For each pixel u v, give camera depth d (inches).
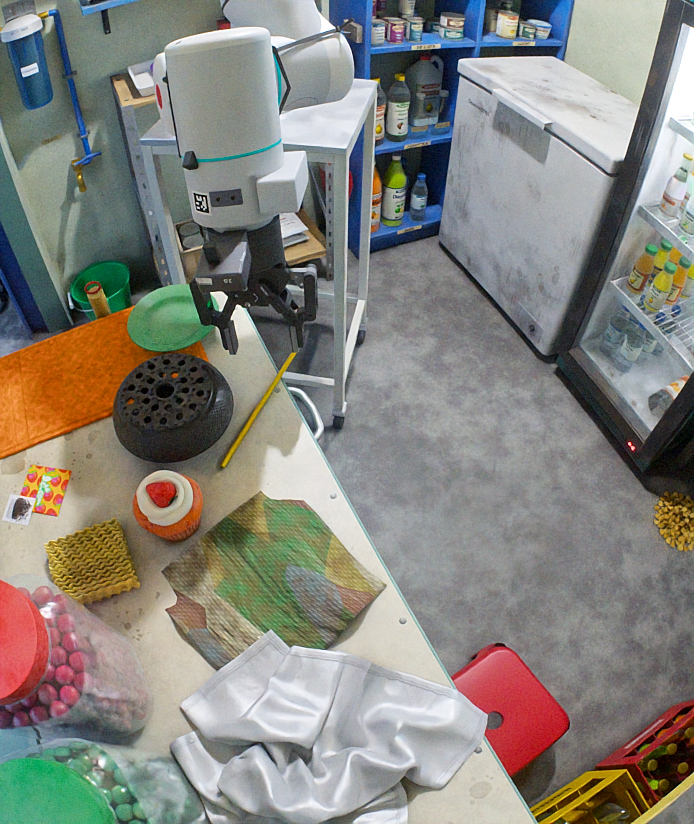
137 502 22.19
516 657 44.10
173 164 73.07
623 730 46.77
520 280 73.88
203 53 16.17
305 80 21.54
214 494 24.73
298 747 18.09
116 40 55.14
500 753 38.85
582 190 56.24
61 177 65.95
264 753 17.24
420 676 19.98
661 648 52.07
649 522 61.80
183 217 80.70
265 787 15.54
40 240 68.81
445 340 78.88
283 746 17.53
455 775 17.42
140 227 78.40
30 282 71.36
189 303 31.24
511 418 71.13
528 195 65.21
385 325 80.43
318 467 25.64
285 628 21.10
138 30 55.44
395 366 76.00
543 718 40.49
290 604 21.59
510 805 16.47
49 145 61.55
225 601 21.37
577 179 56.20
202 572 22.32
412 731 18.04
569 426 70.39
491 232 75.72
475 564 59.54
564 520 62.46
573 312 65.92
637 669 50.90
